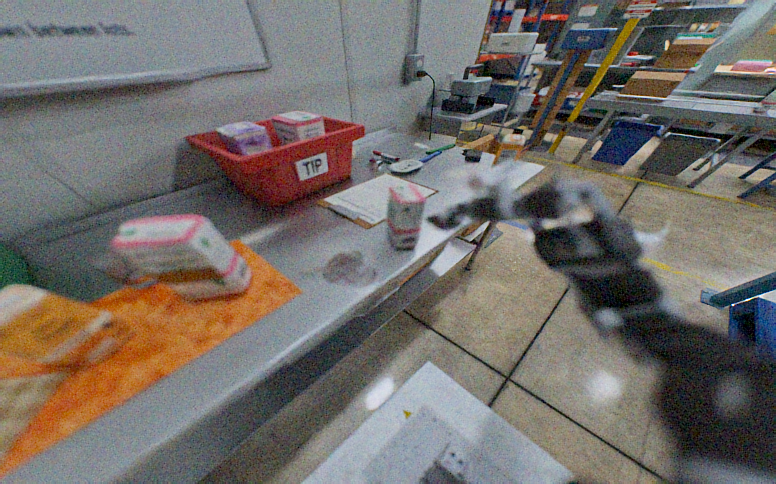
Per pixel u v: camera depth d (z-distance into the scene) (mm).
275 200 744
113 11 515
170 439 336
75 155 614
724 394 145
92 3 493
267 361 410
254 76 763
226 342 437
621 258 278
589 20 3625
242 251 616
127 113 630
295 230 680
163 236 364
